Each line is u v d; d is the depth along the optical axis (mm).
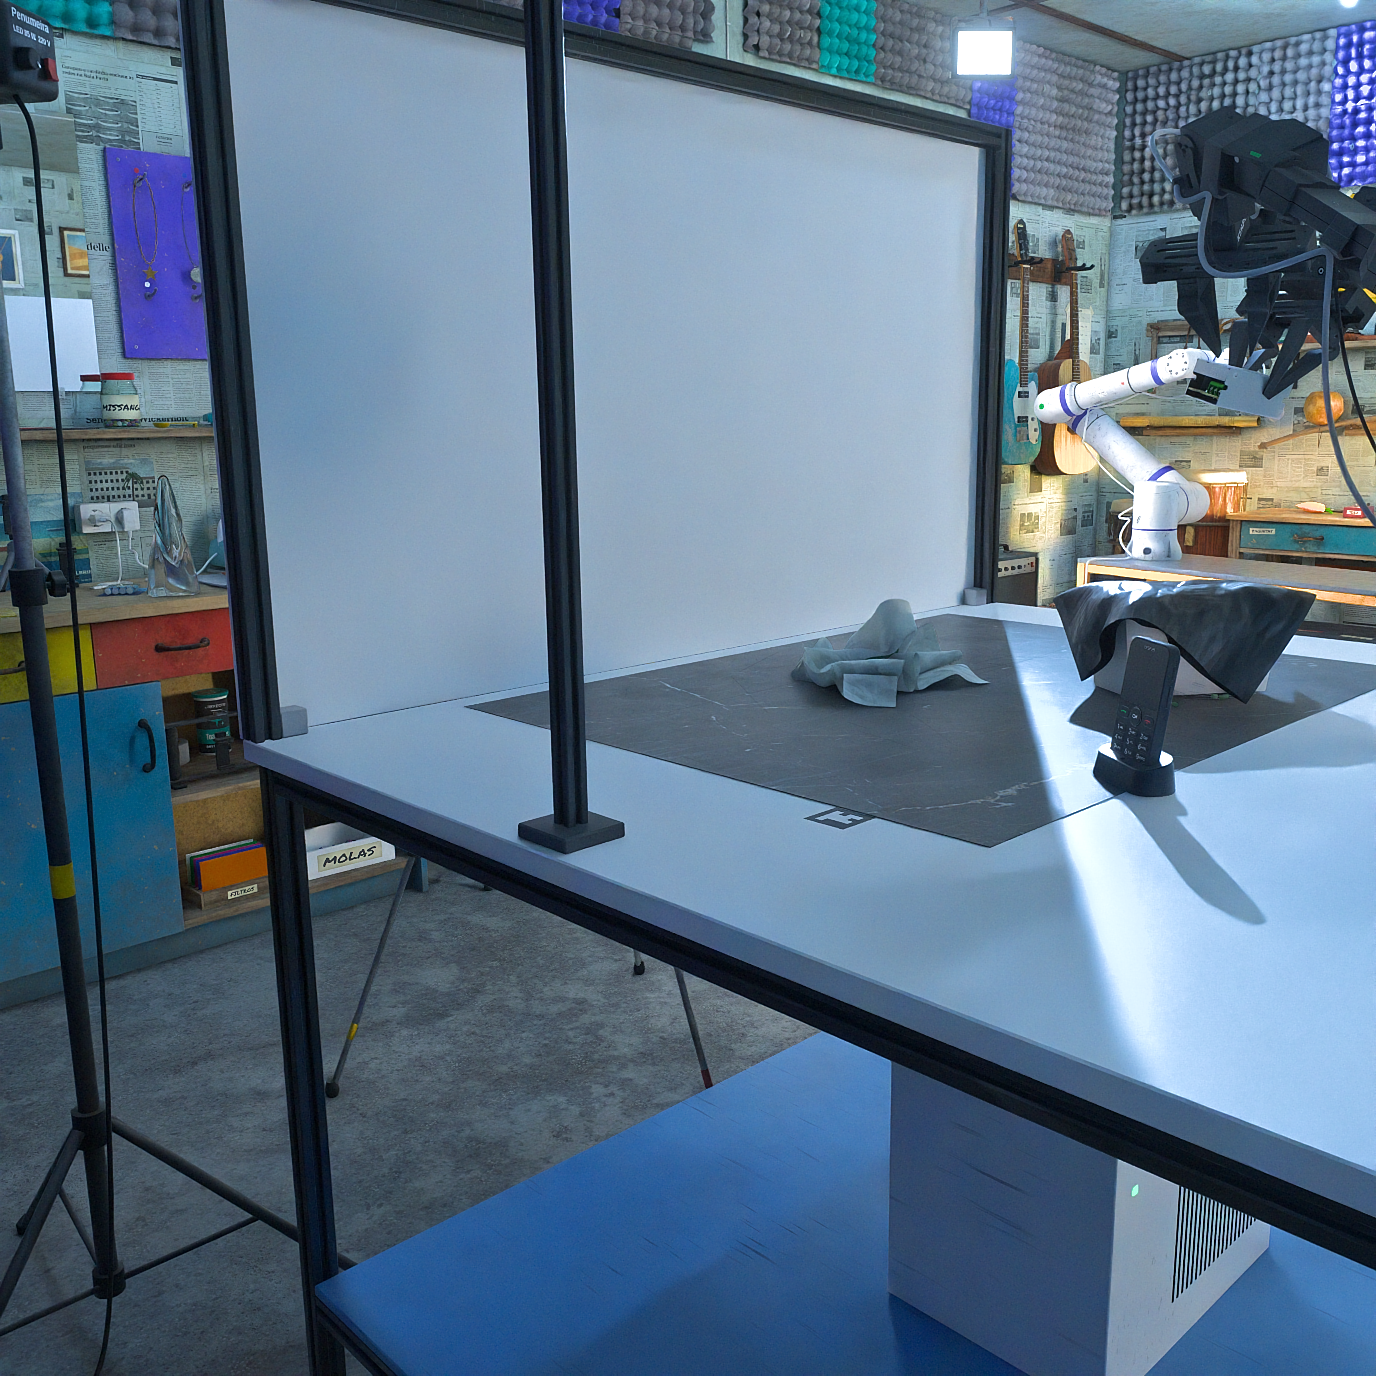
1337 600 4042
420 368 1419
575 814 998
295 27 1274
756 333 1766
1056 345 5676
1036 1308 1266
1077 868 925
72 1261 1842
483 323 1467
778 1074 1877
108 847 2698
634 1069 2358
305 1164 1407
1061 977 749
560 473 943
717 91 1660
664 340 1654
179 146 3030
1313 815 1037
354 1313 1389
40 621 1462
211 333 1248
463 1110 2227
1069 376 5539
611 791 1131
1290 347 1261
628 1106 2232
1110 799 1087
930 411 2054
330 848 3116
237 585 1298
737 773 1178
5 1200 1988
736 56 4178
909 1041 757
